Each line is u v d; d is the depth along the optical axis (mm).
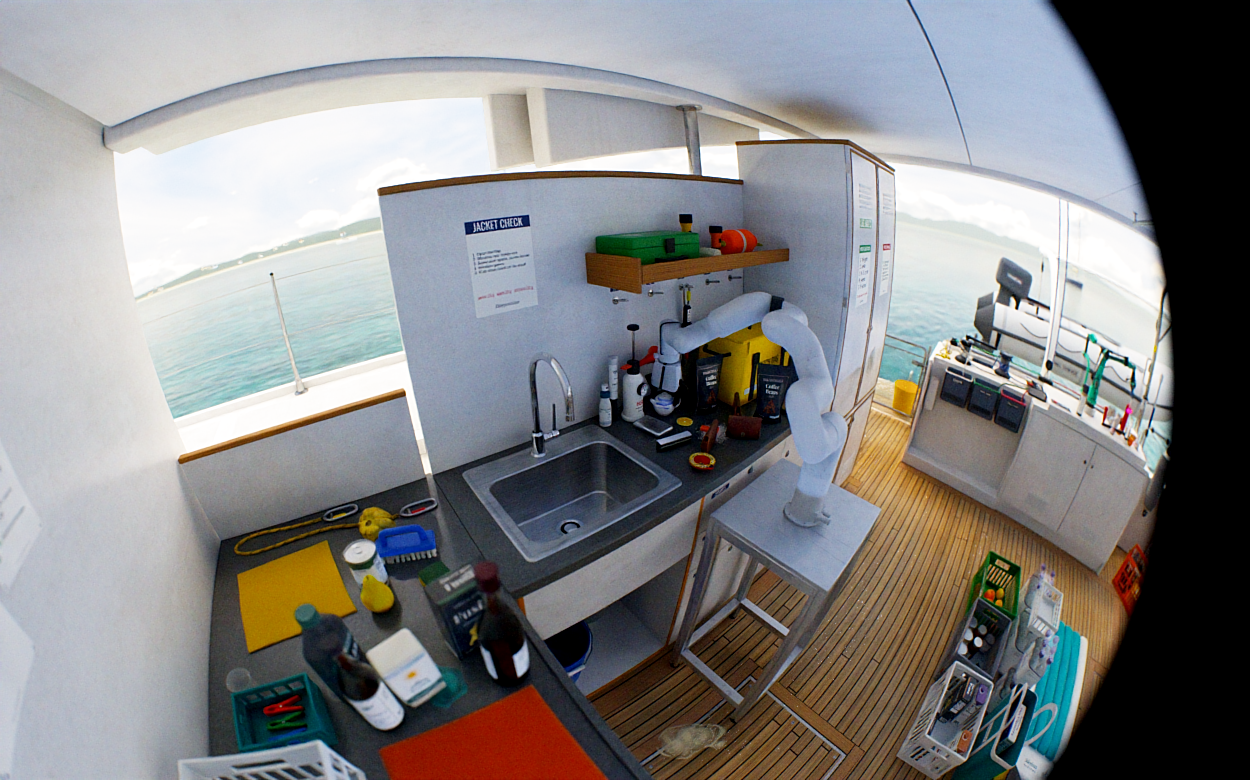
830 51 619
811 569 776
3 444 248
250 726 487
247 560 937
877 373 1759
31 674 149
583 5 628
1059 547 715
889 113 932
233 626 726
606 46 872
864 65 619
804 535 880
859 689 946
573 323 1329
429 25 674
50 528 313
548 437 1294
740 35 684
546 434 1296
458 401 1233
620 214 1279
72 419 446
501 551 949
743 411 1387
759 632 1394
